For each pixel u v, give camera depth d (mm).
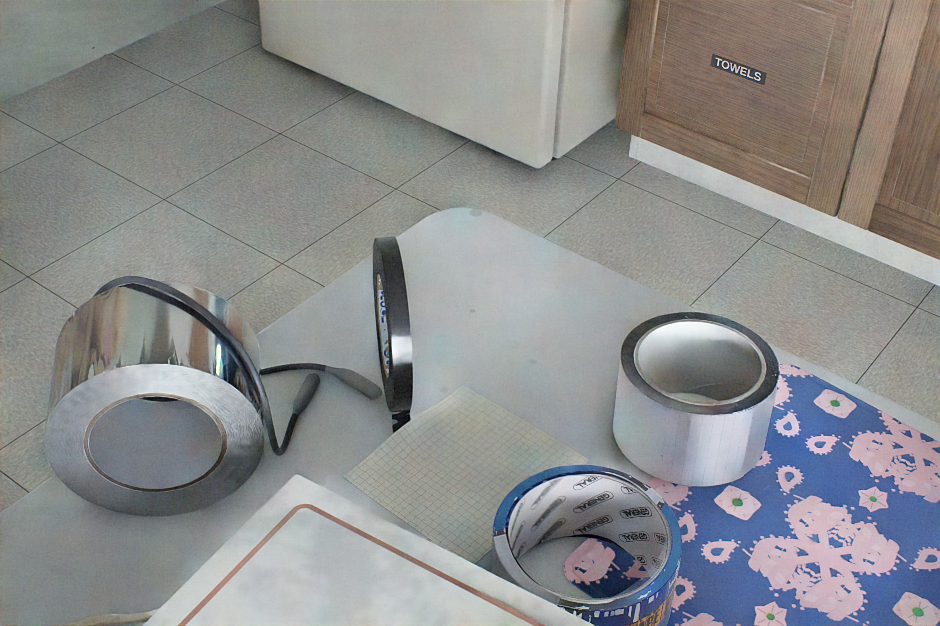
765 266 2228
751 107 2172
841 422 861
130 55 2749
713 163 2281
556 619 637
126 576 742
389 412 857
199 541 765
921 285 2200
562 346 916
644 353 838
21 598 727
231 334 746
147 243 2222
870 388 1988
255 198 2340
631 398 799
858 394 886
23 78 2596
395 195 2362
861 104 2036
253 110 2585
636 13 2222
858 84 2021
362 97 2639
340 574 655
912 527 790
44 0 2557
